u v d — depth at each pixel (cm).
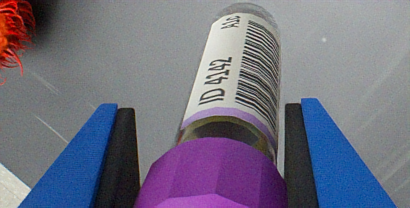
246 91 10.4
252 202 7.7
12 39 29.1
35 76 31.6
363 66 27.5
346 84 27.9
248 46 12.0
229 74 10.8
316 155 8.7
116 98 30.8
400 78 27.2
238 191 7.7
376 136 28.2
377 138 28.2
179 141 30.6
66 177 8.1
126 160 8.9
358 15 27.0
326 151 8.8
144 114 30.7
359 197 8.0
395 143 28.0
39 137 32.5
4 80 32.1
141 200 7.9
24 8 29.6
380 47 27.1
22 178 33.4
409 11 26.4
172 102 30.1
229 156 8.3
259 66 11.4
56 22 30.5
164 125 30.6
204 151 8.4
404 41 26.8
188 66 29.5
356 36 27.2
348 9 27.0
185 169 8.0
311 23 27.6
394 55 27.1
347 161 8.6
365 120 28.1
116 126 9.3
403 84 27.3
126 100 30.7
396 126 27.8
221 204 7.5
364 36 27.2
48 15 30.5
